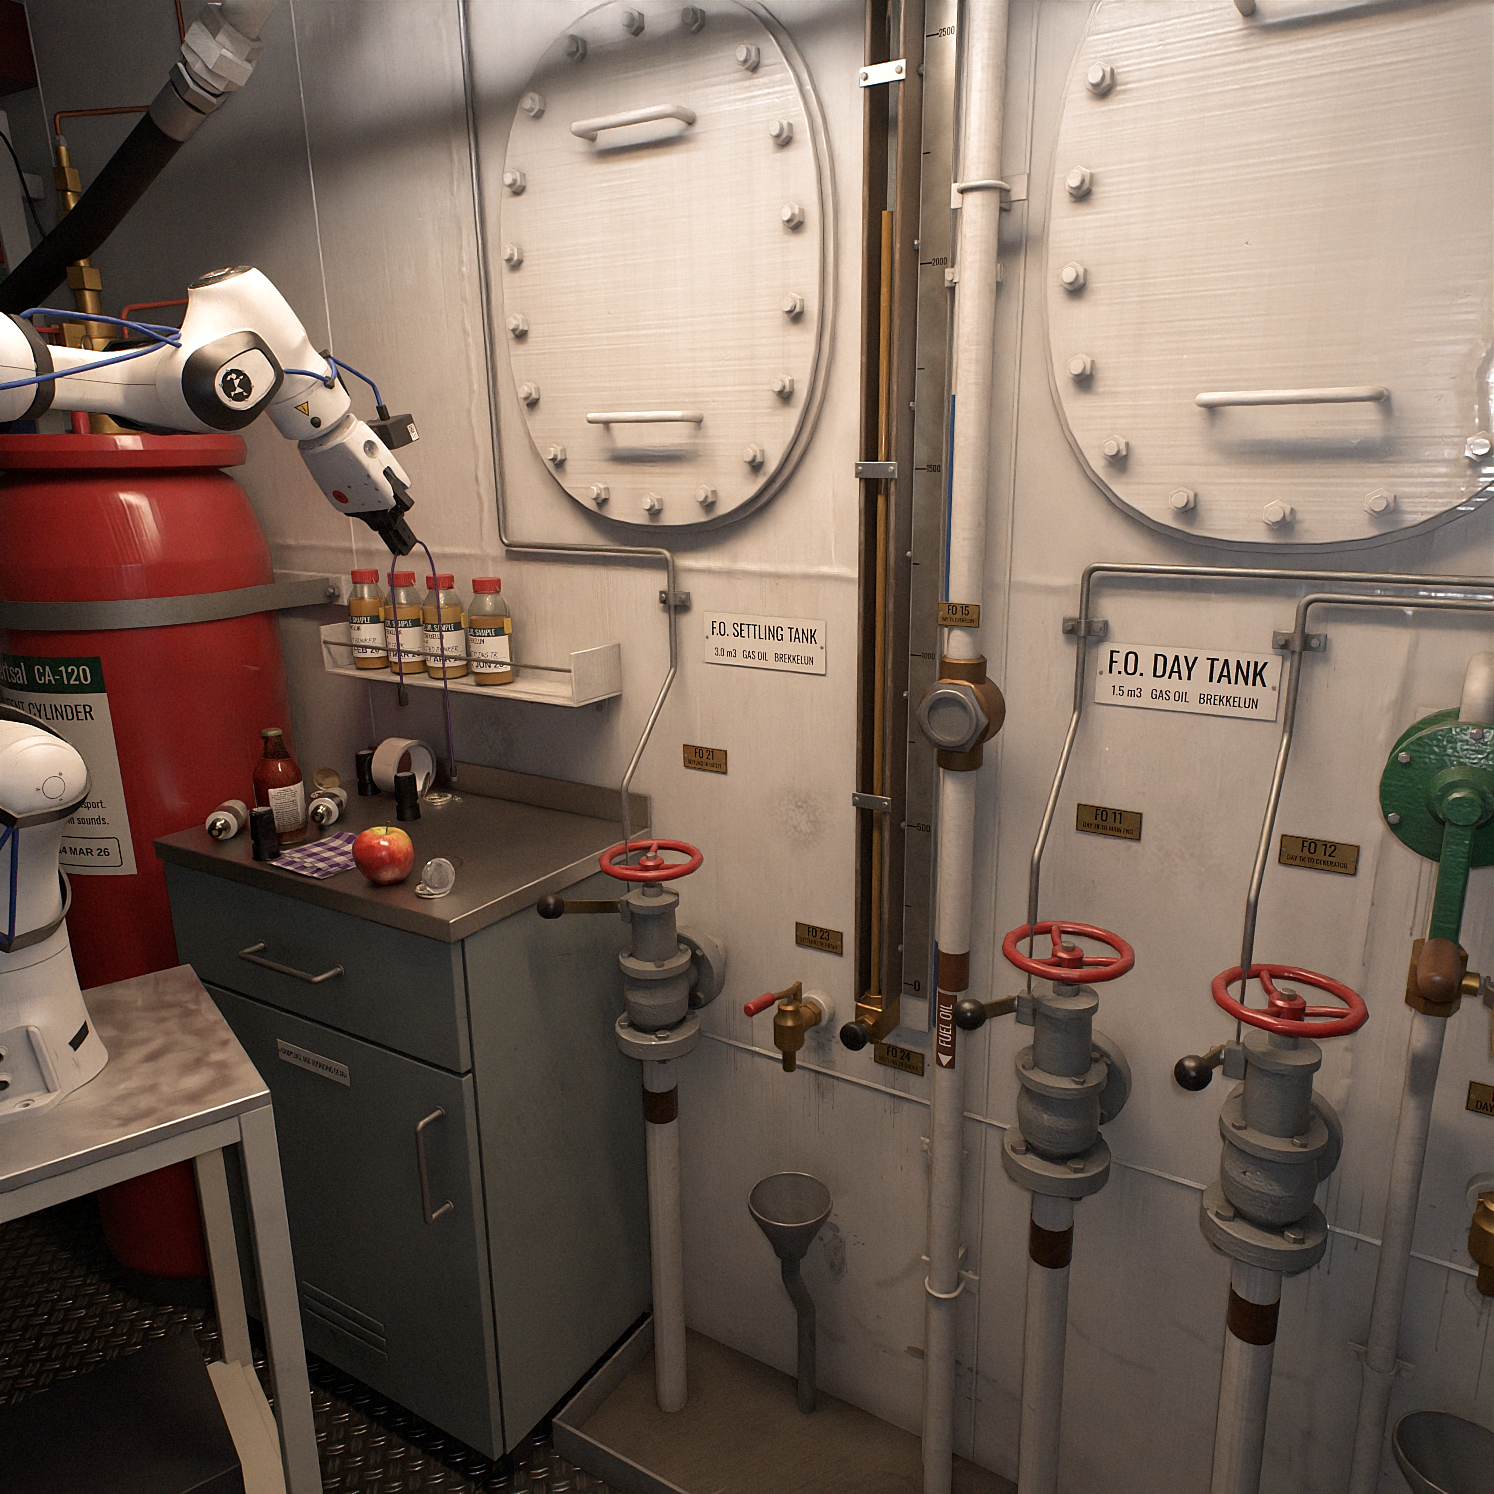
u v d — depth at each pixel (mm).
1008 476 1315
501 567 1761
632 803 1723
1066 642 1325
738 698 1586
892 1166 1635
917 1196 1624
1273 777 1195
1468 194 1018
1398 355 1070
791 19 1326
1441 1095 1229
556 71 1472
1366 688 1174
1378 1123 1269
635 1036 1585
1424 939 1114
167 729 1759
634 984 1574
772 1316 1830
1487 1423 1285
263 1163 1206
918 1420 1719
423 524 1828
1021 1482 1452
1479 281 1027
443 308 1701
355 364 1823
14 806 1067
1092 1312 1517
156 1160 1142
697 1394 1806
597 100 1450
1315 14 1046
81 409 1216
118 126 1985
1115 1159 1445
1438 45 1006
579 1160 1687
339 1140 1640
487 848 1643
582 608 1695
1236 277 1124
